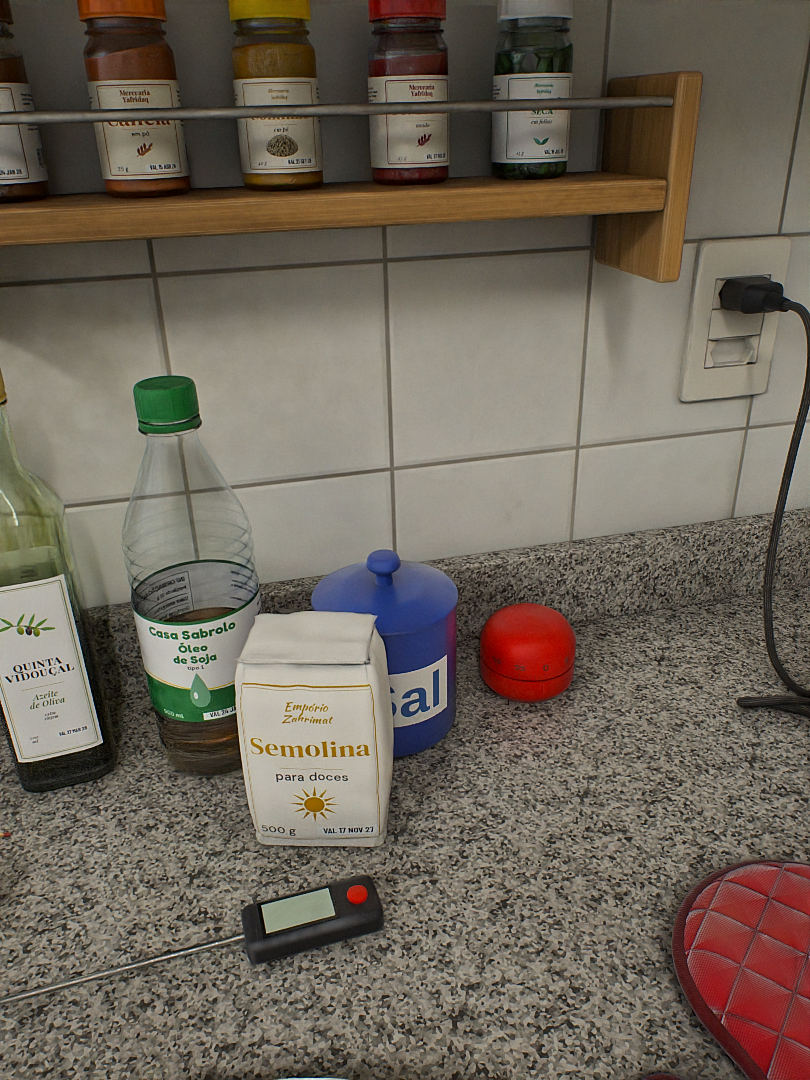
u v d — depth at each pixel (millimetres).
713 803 524
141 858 496
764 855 487
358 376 596
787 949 402
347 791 474
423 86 466
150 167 446
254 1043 395
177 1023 405
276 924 434
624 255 553
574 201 483
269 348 572
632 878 475
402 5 449
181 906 465
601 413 655
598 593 703
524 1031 397
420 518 657
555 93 485
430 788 542
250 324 562
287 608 638
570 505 685
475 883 474
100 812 530
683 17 544
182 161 459
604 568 694
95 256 522
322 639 455
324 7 494
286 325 568
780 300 585
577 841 500
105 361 550
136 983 424
